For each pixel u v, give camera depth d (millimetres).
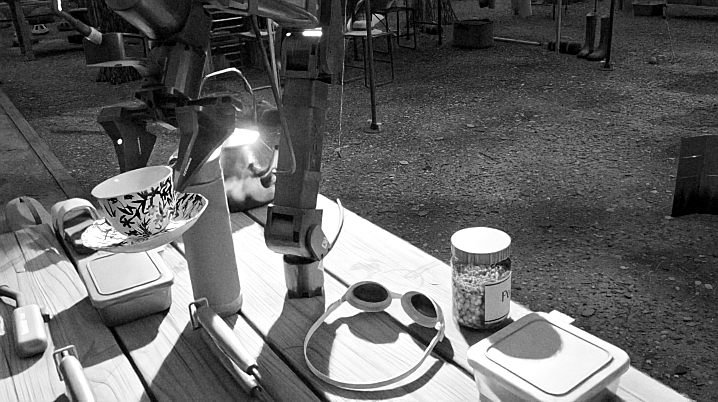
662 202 2980
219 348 841
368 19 4025
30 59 8011
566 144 3802
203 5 718
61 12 559
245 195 1297
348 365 830
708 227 2724
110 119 668
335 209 1291
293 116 928
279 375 821
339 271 1058
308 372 822
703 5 7295
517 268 2516
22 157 4280
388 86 5453
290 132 930
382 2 8000
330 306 930
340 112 4783
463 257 842
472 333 876
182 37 664
